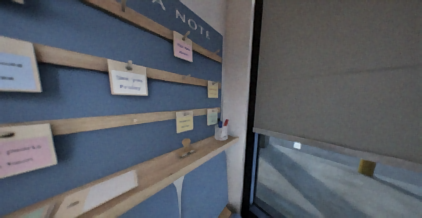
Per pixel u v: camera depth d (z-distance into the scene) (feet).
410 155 0.712
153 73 0.922
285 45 1.184
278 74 1.258
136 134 0.904
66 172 0.646
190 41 1.132
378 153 0.802
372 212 2.704
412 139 0.703
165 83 1.046
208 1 1.405
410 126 0.705
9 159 0.480
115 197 0.611
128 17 0.760
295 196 3.131
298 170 4.300
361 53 0.825
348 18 0.856
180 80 1.128
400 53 0.713
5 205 0.517
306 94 1.081
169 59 1.051
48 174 0.599
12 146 0.483
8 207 0.523
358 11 0.819
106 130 0.761
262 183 3.606
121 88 0.743
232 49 1.684
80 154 0.680
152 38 0.920
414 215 2.644
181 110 1.178
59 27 0.577
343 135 0.922
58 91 0.595
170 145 1.158
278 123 1.296
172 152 1.141
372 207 2.832
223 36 1.720
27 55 0.488
